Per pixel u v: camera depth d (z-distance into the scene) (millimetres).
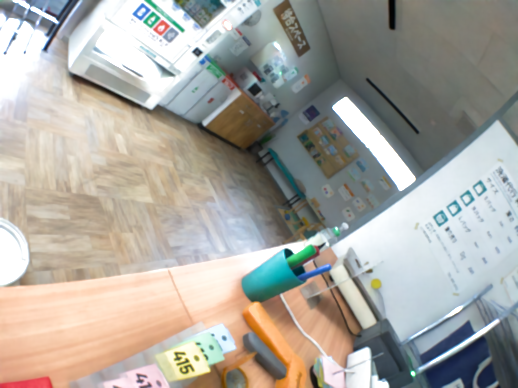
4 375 90
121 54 2006
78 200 1211
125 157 1792
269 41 3296
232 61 3332
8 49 1197
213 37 2105
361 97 4633
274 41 3262
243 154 4736
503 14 718
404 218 1095
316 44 3747
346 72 4342
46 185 1075
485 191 904
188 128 3255
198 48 2144
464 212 949
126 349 185
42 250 881
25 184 965
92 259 1081
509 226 817
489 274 840
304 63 4049
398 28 1871
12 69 1179
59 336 145
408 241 1071
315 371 366
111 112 1972
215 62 2997
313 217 4850
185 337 247
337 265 881
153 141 2291
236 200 3062
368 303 792
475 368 595
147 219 1601
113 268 1154
